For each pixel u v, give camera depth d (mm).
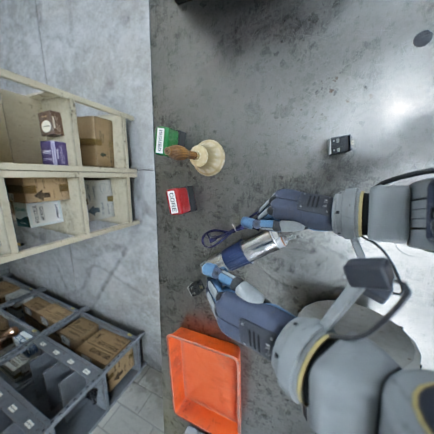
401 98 304
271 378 497
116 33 1573
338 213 230
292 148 378
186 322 579
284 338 160
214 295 228
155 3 433
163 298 599
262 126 393
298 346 148
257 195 423
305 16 332
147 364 2242
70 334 2120
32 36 1971
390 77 305
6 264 3224
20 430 1383
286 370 146
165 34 437
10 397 1489
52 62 1928
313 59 339
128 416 1767
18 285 2958
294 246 412
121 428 1683
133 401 1883
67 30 1773
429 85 290
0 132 1350
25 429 1310
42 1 1827
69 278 2563
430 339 348
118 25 1552
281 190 284
